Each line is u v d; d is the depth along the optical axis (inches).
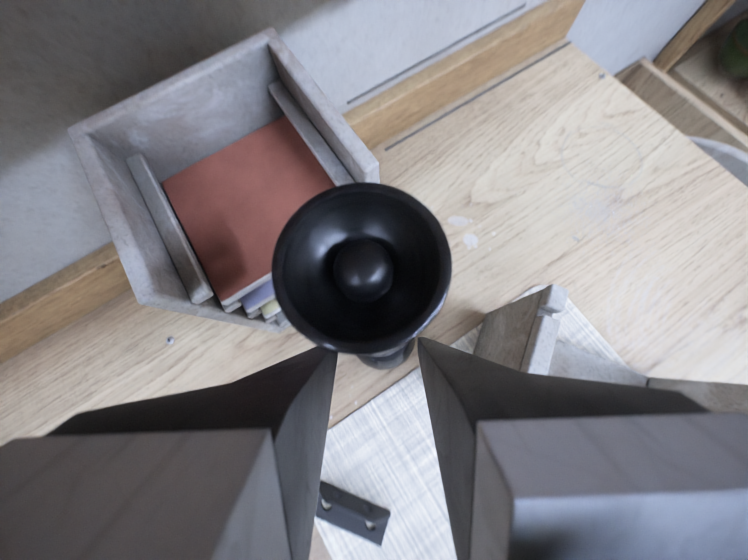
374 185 2.18
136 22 6.08
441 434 2.59
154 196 6.34
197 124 6.95
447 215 11.94
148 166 6.67
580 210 11.74
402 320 1.98
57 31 5.59
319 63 9.06
